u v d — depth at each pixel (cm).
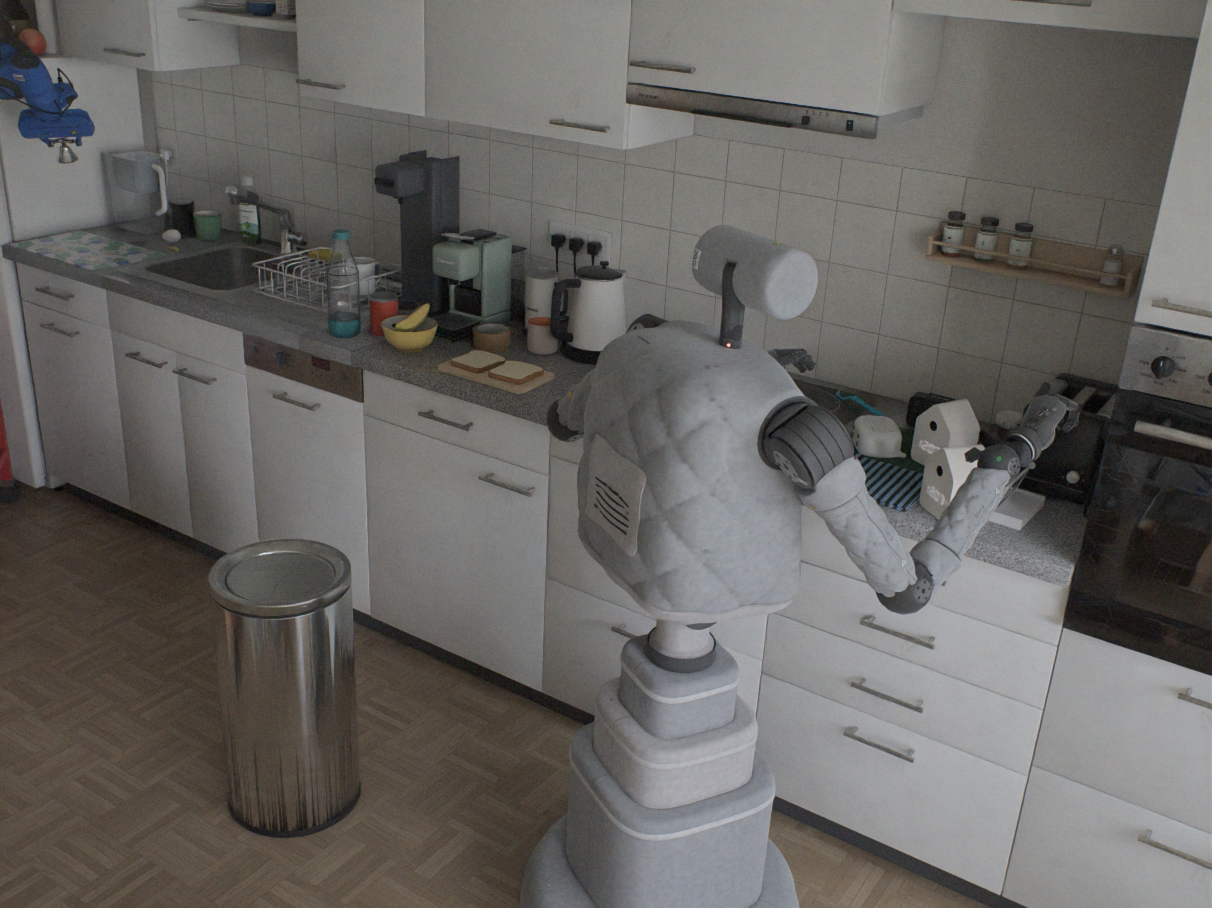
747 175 304.8
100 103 404.7
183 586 378.8
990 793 254.1
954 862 264.4
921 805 264.6
